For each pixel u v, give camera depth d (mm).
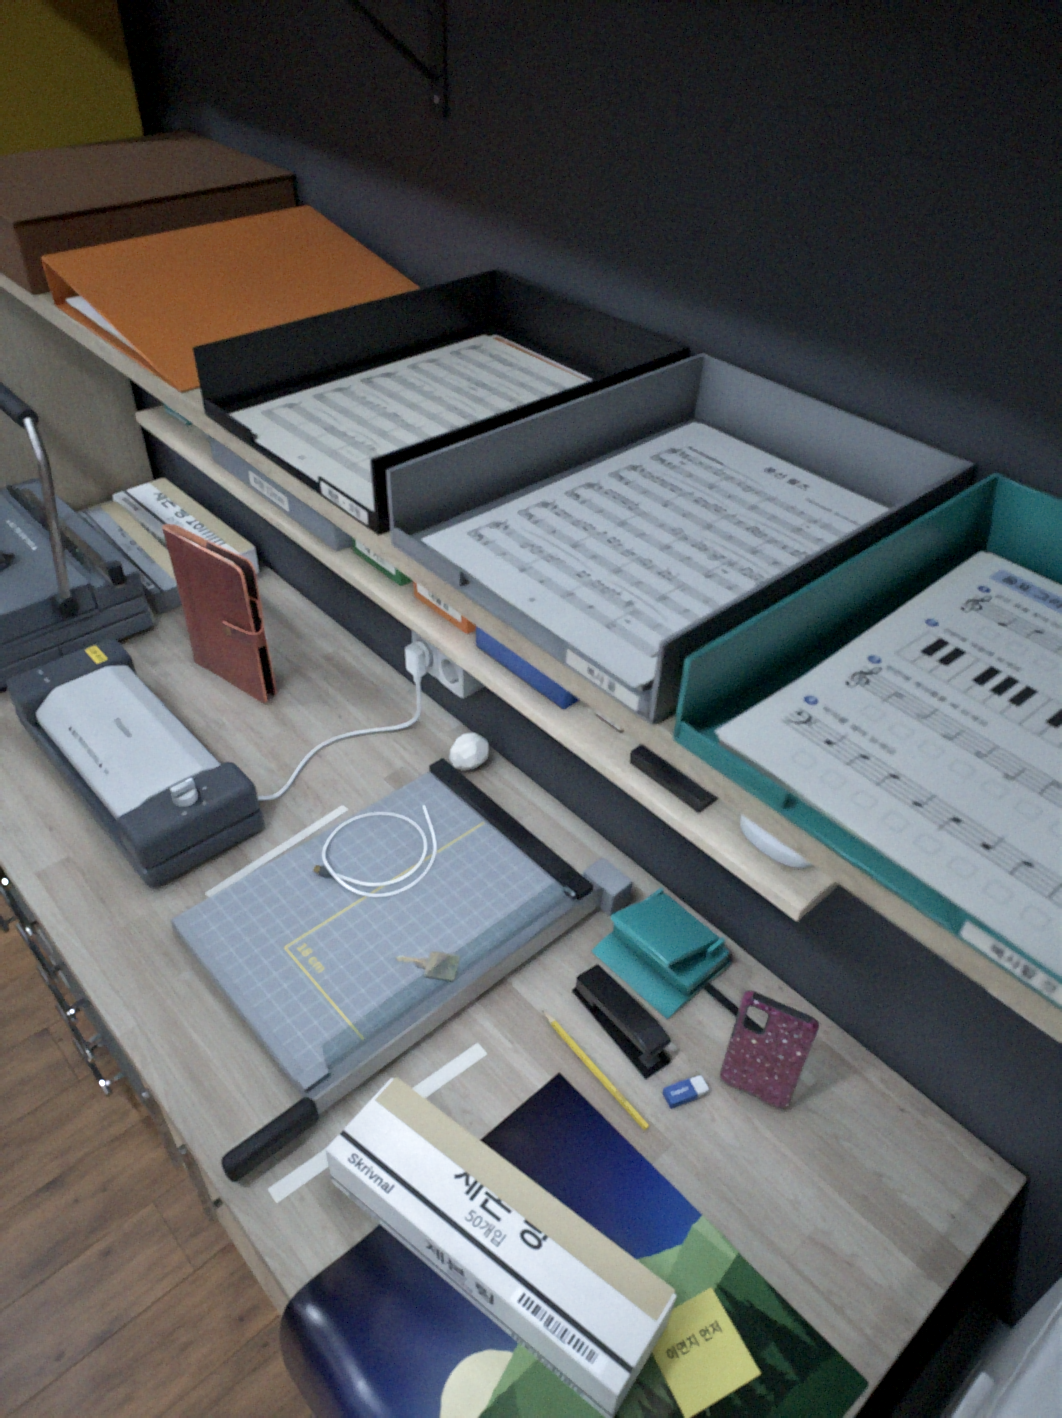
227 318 996
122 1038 1081
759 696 607
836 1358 874
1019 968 461
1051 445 680
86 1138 1788
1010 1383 735
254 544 1773
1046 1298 890
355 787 1372
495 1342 874
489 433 733
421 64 936
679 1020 1119
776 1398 850
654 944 1099
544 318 980
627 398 817
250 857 1274
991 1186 991
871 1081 1071
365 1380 847
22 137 1252
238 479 1460
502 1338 877
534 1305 833
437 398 902
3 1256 1638
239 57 1183
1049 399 668
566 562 697
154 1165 1756
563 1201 966
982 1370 963
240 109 1228
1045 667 622
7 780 1361
